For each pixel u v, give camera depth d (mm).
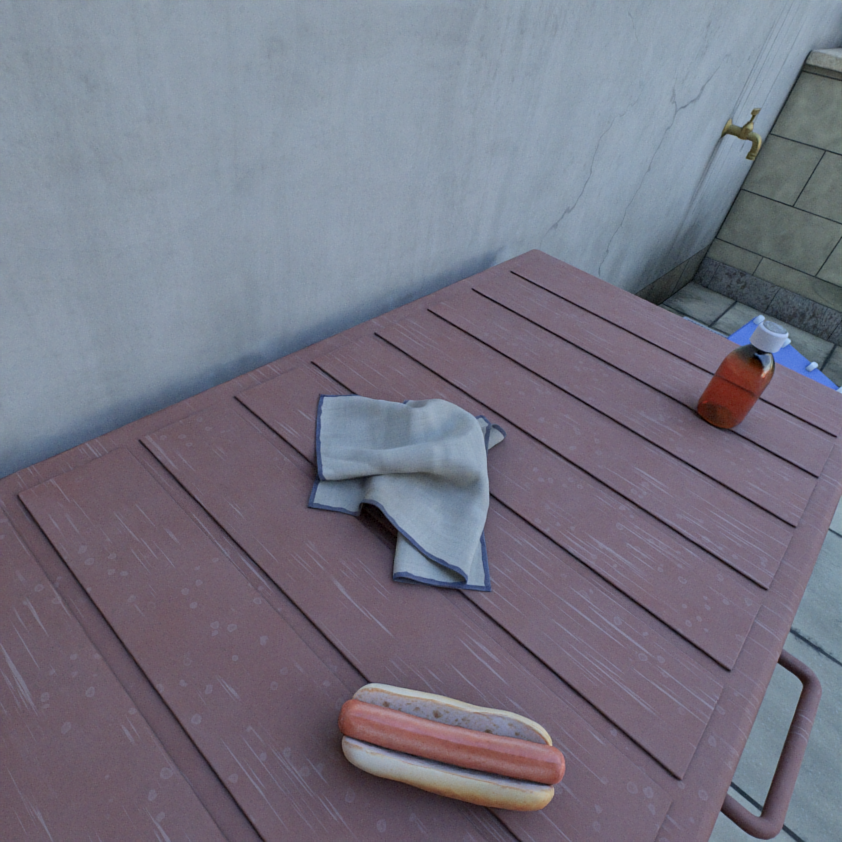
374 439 519
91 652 350
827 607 1147
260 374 583
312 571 415
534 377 650
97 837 284
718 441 604
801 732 395
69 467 458
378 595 408
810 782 885
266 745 326
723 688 396
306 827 299
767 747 916
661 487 537
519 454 543
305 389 571
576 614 420
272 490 467
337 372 599
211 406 532
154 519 429
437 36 603
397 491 465
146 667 348
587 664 391
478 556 445
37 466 455
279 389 565
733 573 475
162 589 388
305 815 303
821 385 730
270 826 297
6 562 386
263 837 294
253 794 307
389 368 618
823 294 2009
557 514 492
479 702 361
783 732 939
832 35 1869
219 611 382
